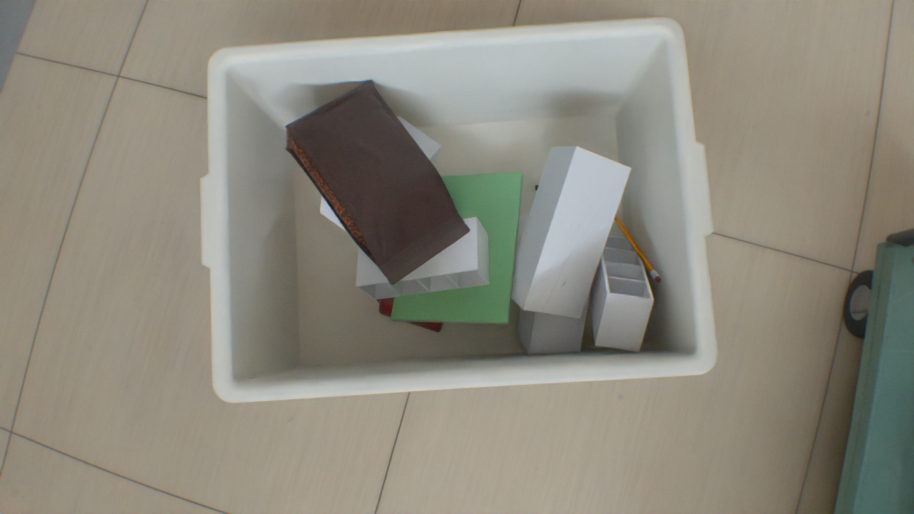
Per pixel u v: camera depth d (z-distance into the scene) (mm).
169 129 975
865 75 965
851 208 943
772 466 905
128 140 975
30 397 934
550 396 921
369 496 911
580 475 909
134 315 945
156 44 991
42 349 942
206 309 944
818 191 947
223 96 715
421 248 787
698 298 678
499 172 954
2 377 938
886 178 947
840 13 977
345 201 743
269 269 830
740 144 957
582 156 751
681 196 698
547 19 983
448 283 854
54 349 942
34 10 1004
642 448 911
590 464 910
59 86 988
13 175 973
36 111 984
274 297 843
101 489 918
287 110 875
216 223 695
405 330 931
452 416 921
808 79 966
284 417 925
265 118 855
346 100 773
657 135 770
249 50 715
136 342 941
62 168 972
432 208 791
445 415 921
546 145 957
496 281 838
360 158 755
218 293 686
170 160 970
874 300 787
